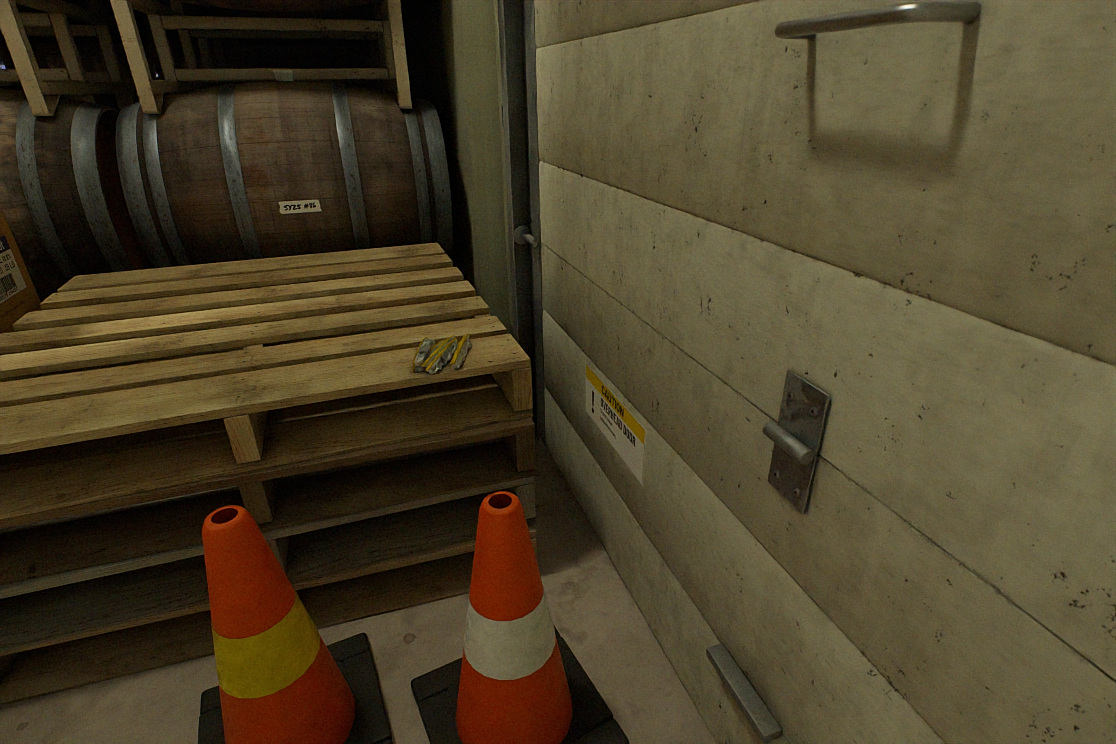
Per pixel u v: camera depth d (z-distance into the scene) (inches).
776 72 23.11
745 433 28.95
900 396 19.83
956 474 18.27
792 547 26.71
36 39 125.10
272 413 46.69
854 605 23.44
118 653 43.14
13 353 48.25
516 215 61.02
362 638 43.78
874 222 19.77
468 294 58.93
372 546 45.99
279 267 67.15
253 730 33.23
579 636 44.88
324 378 41.20
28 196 63.72
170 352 46.46
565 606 47.49
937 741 20.60
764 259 25.55
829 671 25.51
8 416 36.79
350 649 42.93
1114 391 13.96
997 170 15.73
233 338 48.08
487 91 73.33
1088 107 13.60
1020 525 16.60
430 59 122.68
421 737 38.01
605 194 40.90
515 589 31.83
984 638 18.20
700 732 38.13
